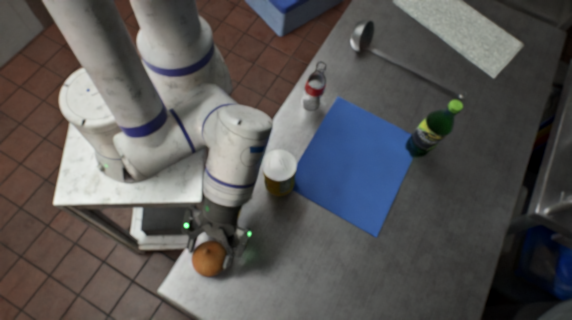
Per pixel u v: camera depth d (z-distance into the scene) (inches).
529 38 47.47
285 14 83.21
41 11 82.67
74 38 21.55
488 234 36.65
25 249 66.26
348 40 45.19
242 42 88.16
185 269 33.30
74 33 21.29
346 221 36.14
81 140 41.46
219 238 30.66
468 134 41.09
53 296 63.57
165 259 67.30
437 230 36.44
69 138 41.45
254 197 36.44
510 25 48.14
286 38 89.60
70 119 30.31
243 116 26.22
